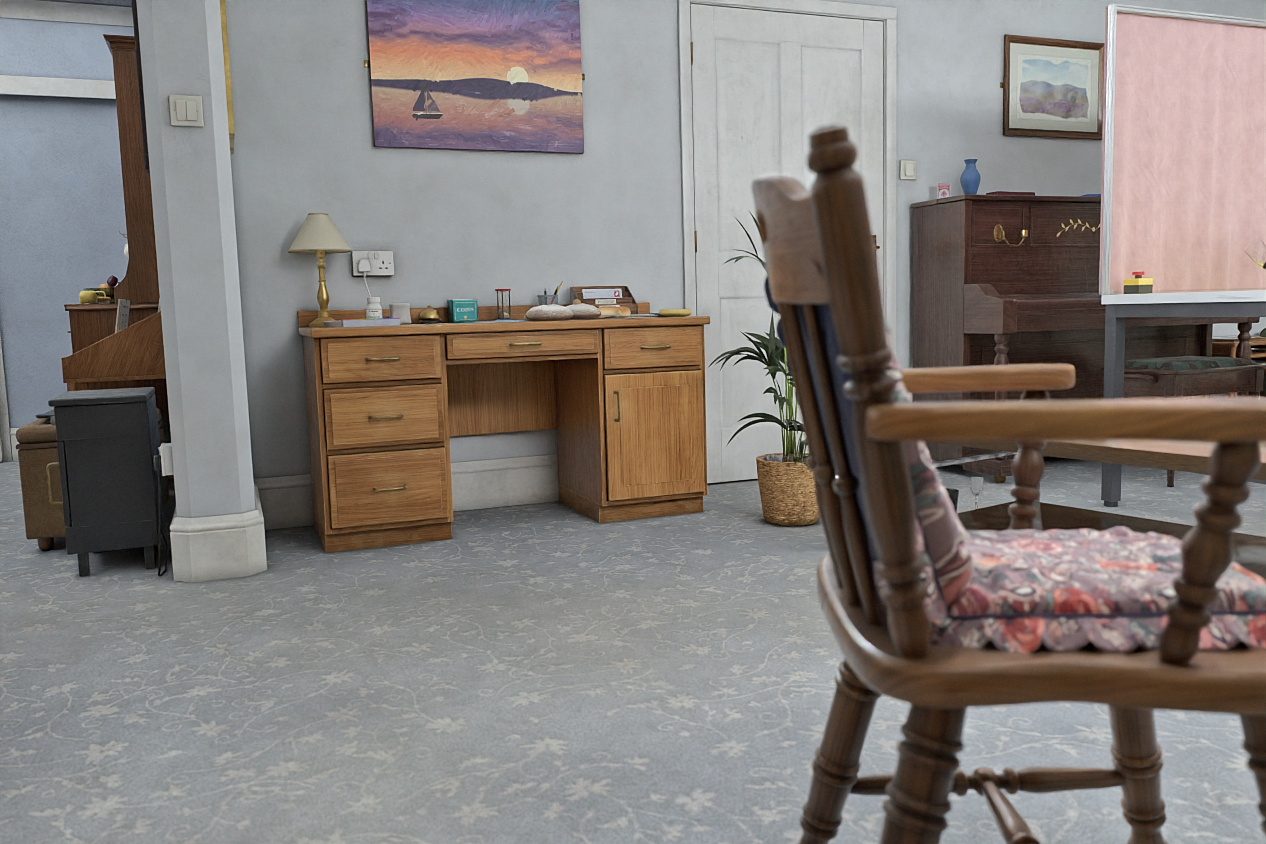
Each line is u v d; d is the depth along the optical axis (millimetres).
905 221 4700
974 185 4643
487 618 2593
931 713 971
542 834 1513
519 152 4004
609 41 4097
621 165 4165
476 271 3985
